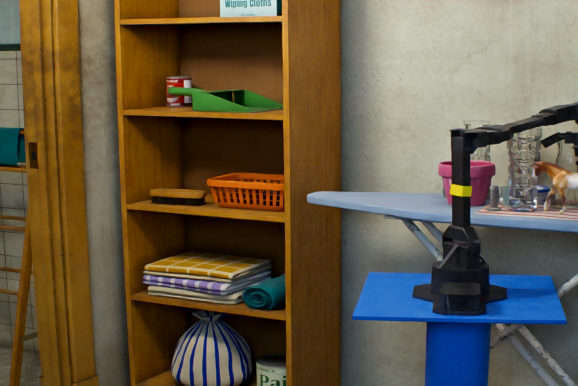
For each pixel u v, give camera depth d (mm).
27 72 3034
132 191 3284
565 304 3003
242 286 3240
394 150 3166
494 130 2407
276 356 3319
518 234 3032
